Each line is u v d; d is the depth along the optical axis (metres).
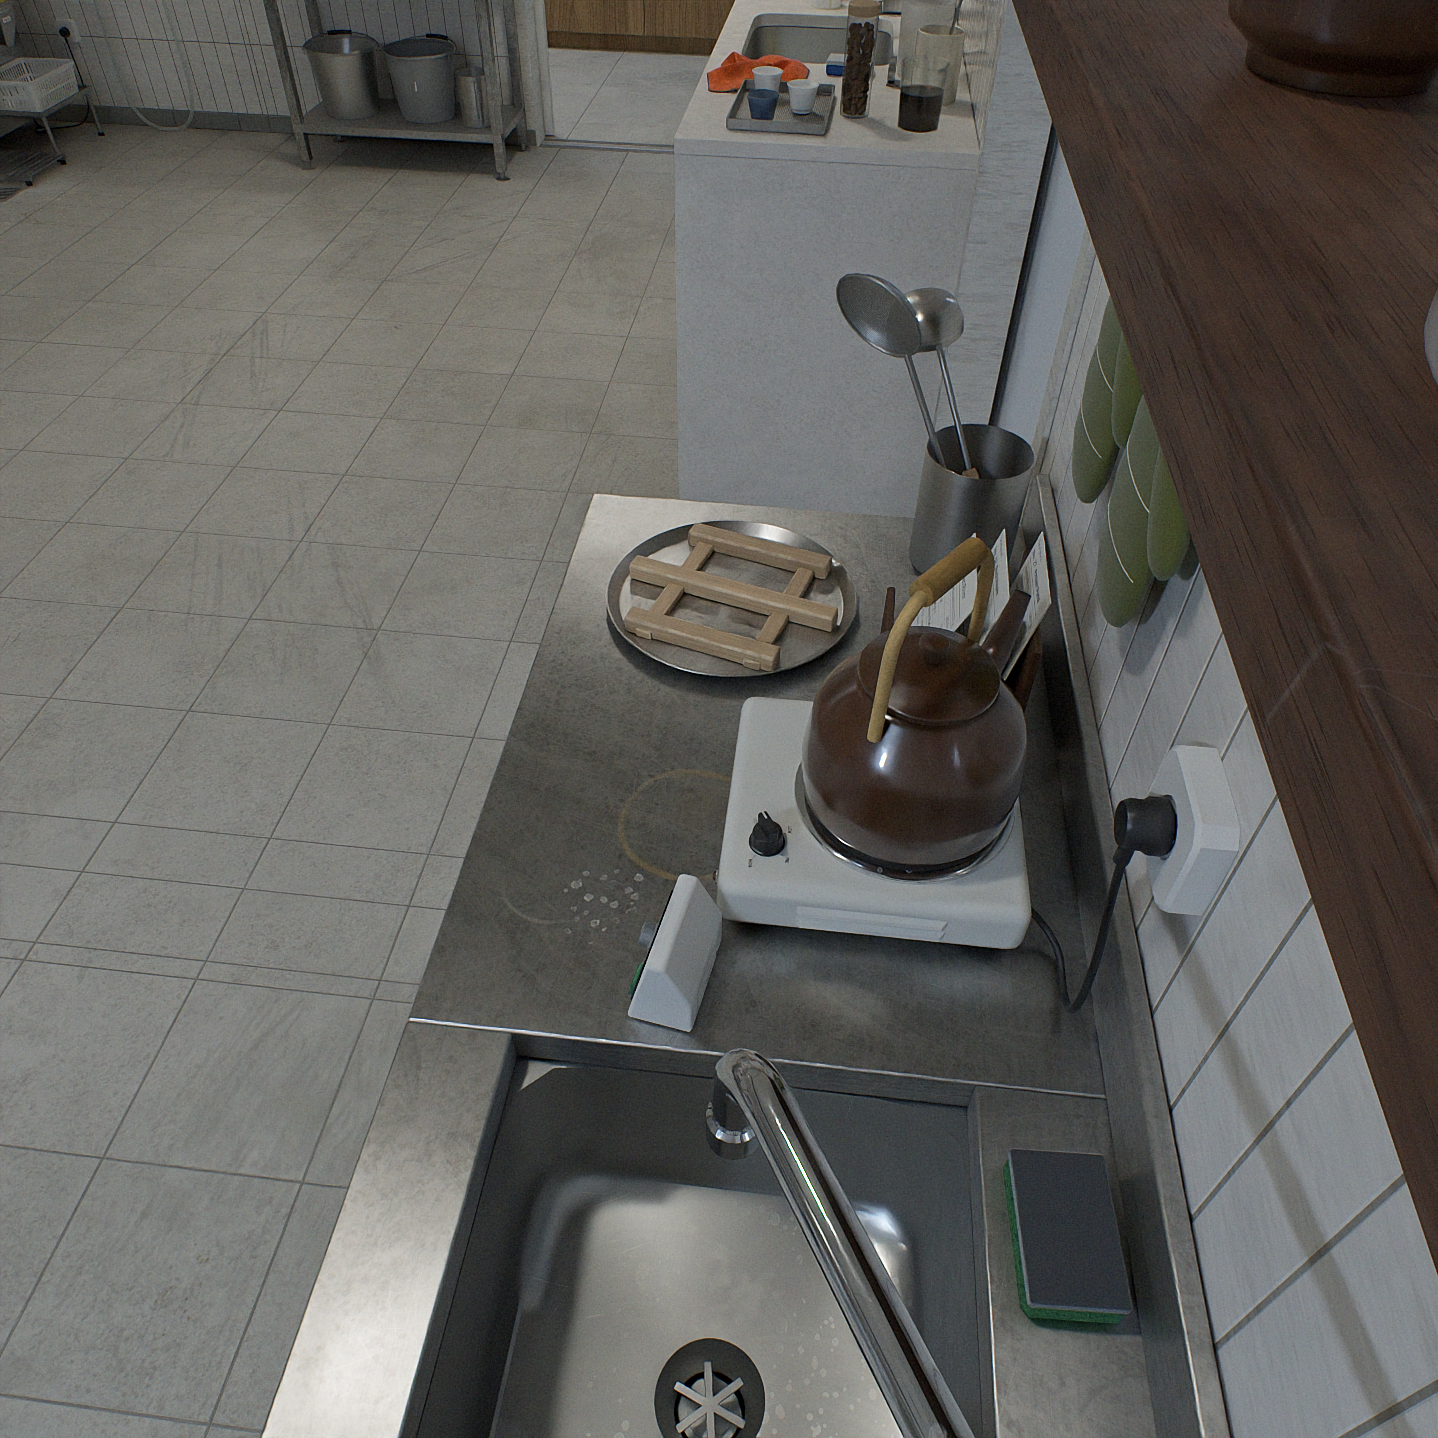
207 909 1.888
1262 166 0.227
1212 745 0.672
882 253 2.255
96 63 4.704
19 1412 1.352
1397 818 0.103
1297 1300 0.508
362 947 1.838
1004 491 1.081
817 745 0.796
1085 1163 0.696
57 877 1.932
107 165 4.495
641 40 5.842
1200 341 0.172
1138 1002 0.732
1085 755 0.895
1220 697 0.666
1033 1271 0.649
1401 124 0.249
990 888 0.807
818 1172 0.363
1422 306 0.179
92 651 2.360
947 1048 0.782
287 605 2.481
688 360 2.470
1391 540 0.132
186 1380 1.380
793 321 2.378
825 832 0.836
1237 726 0.638
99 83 4.760
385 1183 0.708
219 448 2.953
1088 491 0.907
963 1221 0.755
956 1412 0.316
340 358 3.330
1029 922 0.802
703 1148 0.880
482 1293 0.760
